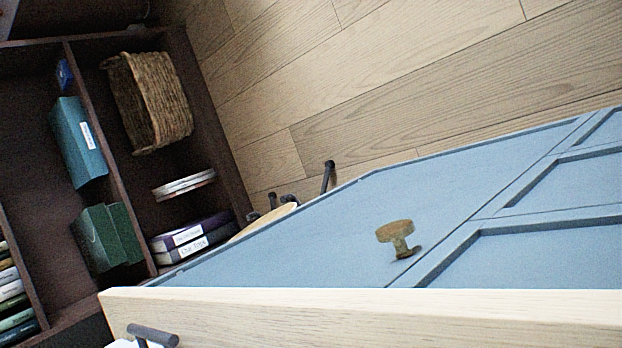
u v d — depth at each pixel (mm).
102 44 1556
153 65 1627
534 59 893
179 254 1516
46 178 1556
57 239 1537
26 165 1525
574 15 825
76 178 1515
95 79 1738
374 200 711
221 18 1552
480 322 200
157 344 495
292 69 1378
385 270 350
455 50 1001
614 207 306
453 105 1041
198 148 1738
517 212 371
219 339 400
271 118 1515
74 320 1268
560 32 849
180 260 1518
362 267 403
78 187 1527
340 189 975
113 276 1626
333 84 1279
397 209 585
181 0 1691
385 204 646
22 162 1520
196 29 1675
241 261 626
